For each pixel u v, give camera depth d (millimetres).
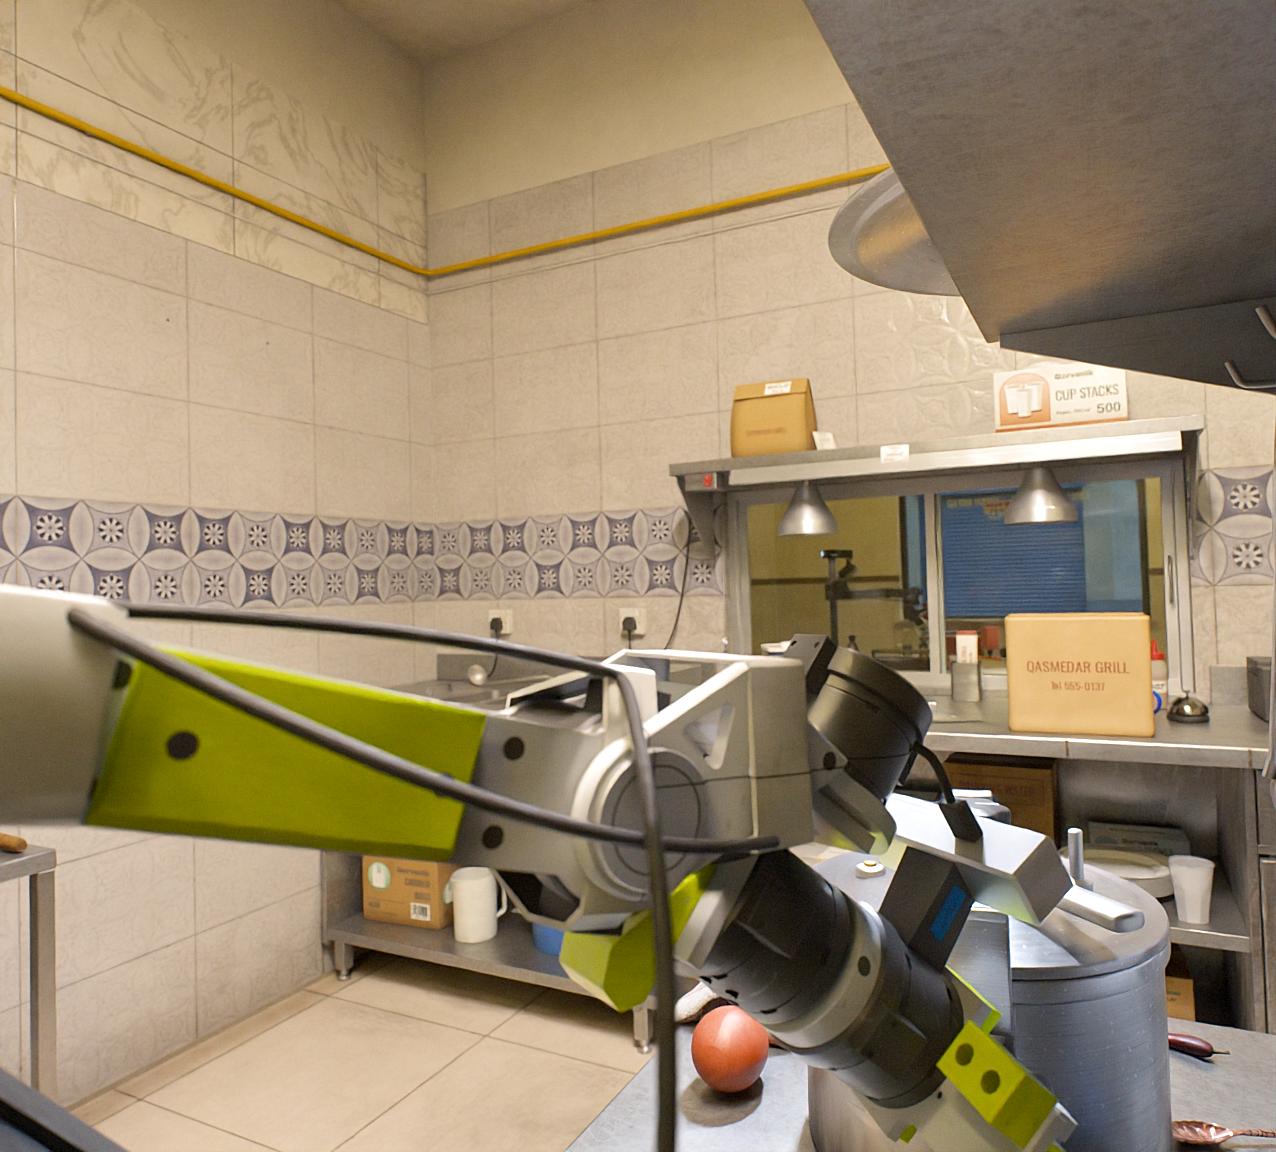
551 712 296
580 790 254
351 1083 2259
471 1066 2324
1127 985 527
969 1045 315
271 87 2830
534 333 3234
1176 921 1839
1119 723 1869
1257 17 357
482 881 2714
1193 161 482
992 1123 291
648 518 3014
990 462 2219
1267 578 2227
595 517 3108
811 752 302
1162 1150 549
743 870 303
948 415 2578
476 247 3359
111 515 2325
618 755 258
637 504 3034
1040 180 501
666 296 2995
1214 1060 725
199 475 2556
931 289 779
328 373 2998
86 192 2296
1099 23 358
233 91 2703
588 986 300
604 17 3119
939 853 366
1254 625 2237
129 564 2363
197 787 196
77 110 2284
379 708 220
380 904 2899
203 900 2517
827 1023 316
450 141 3422
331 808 212
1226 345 745
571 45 3179
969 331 2555
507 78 3304
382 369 3224
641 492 3028
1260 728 1914
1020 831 351
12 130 2144
